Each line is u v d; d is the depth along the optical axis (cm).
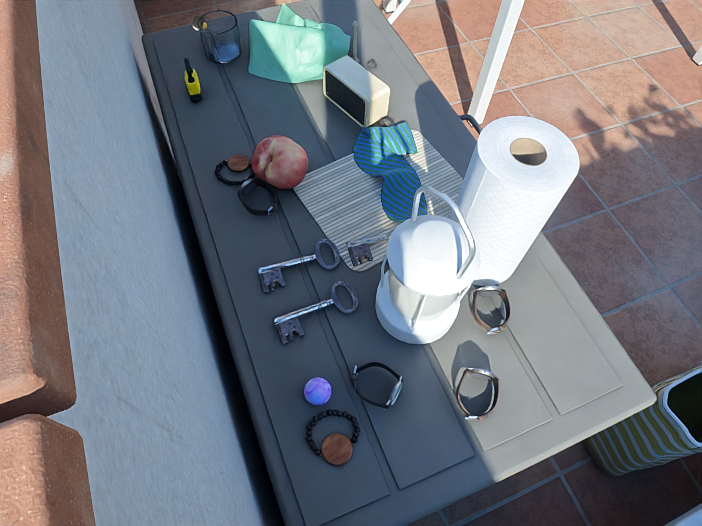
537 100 176.1
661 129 171.1
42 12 32.7
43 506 10.2
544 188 54.5
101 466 18.5
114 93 56.0
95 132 38.3
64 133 29.0
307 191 81.9
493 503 107.6
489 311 71.9
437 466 60.7
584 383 66.7
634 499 108.6
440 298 59.1
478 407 64.6
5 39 18.1
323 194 81.7
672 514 107.0
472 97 175.6
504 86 179.4
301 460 60.5
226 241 76.7
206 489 35.3
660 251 143.9
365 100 84.3
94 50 51.0
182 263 69.4
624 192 155.2
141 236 43.9
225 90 94.4
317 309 70.2
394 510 58.2
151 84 135.7
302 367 66.7
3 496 10.1
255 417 63.5
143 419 26.0
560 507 107.4
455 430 63.0
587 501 108.2
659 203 153.4
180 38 102.5
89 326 22.5
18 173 14.9
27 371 11.6
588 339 70.1
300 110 92.2
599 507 107.6
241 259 75.1
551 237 145.1
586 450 114.0
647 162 162.4
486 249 65.7
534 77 182.7
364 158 85.8
